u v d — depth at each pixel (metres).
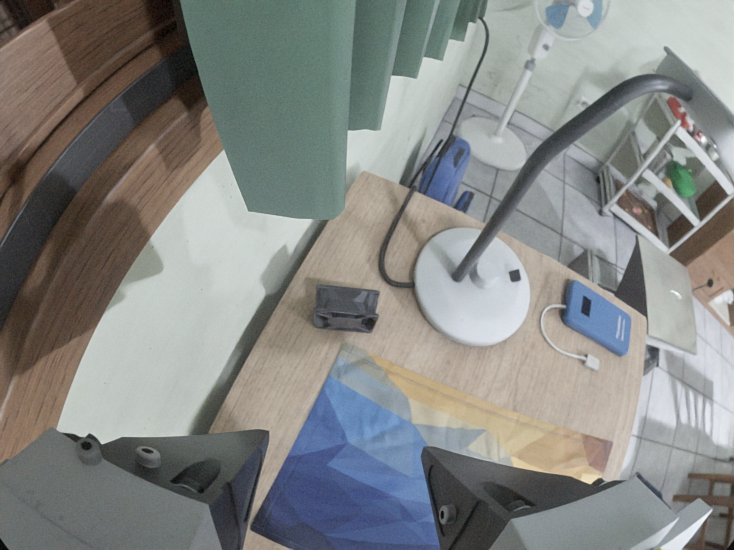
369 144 0.507
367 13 0.085
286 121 0.074
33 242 0.078
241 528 0.059
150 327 0.178
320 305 0.308
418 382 0.334
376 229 0.410
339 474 0.284
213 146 0.160
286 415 0.306
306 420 0.306
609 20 0.848
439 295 0.355
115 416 0.154
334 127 0.077
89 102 0.132
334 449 0.296
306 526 0.253
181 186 0.150
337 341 0.346
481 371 0.346
